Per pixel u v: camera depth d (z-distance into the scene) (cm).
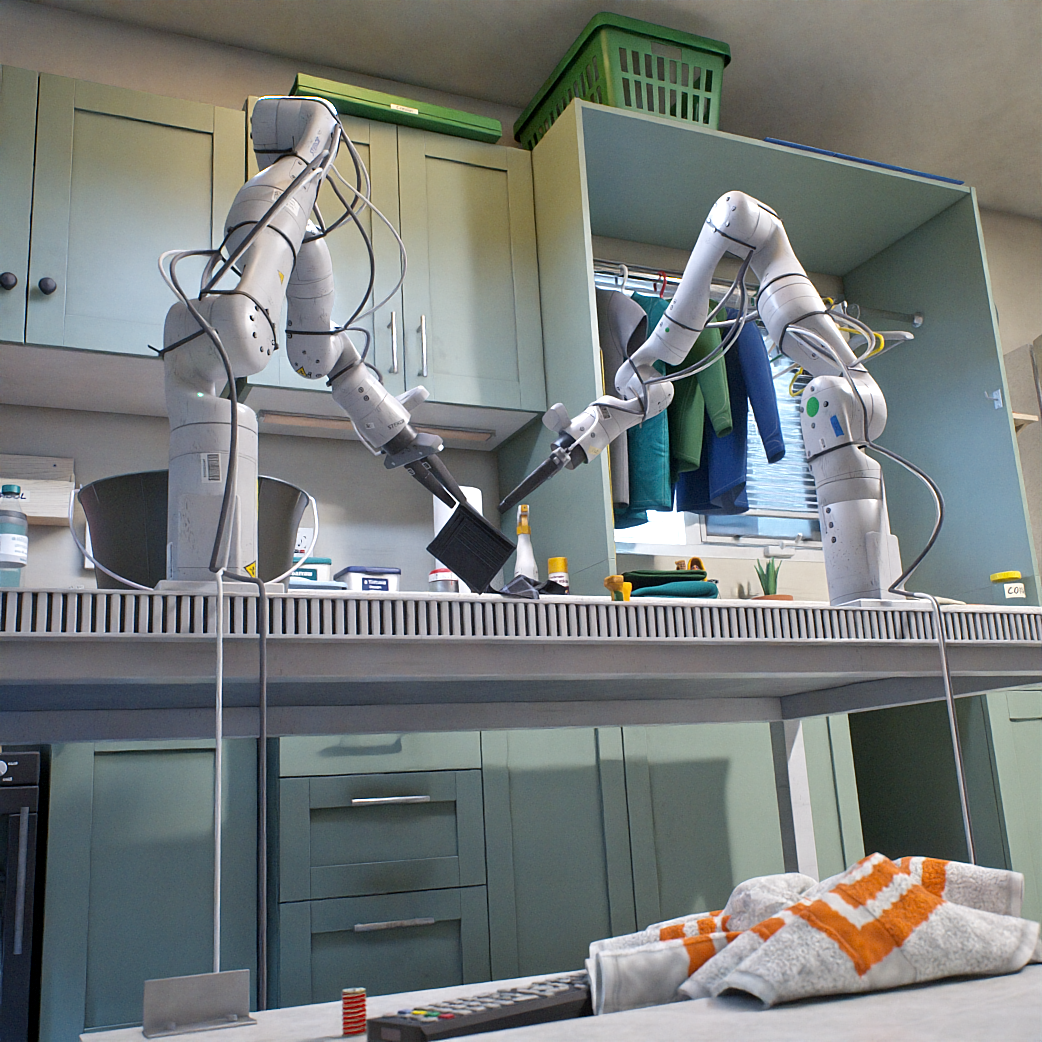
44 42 288.4
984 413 324.7
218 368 125.1
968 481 328.8
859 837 260.5
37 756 199.3
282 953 203.3
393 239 278.4
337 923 208.5
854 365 164.9
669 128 292.7
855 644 144.9
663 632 131.2
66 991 194.0
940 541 337.5
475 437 294.4
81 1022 193.8
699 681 196.6
